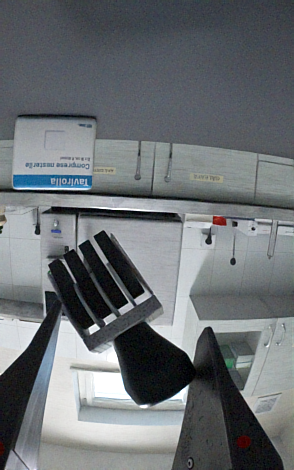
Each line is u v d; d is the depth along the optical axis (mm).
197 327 1447
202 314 1488
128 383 111
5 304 1645
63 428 1998
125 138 595
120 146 896
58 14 81
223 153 907
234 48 108
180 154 906
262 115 243
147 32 103
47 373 106
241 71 139
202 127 369
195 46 114
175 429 2014
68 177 345
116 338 123
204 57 128
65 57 135
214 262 1709
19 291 1722
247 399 1966
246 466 66
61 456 1926
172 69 154
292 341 1481
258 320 1438
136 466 1914
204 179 923
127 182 920
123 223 915
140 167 912
